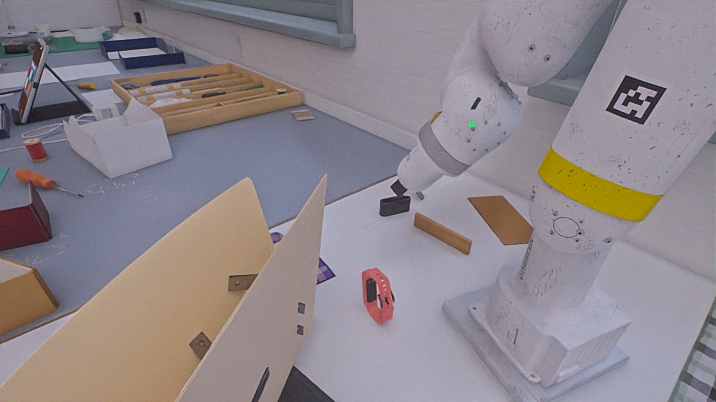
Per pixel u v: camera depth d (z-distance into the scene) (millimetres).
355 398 433
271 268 277
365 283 521
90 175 865
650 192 241
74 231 684
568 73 655
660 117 214
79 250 639
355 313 540
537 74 342
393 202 737
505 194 841
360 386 446
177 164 923
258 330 283
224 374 234
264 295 276
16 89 1433
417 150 452
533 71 340
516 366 451
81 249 642
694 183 593
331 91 1232
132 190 813
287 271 325
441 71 882
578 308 430
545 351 417
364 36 1030
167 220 721
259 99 1222
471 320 512
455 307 531
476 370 468
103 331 259
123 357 272
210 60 1864
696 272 634
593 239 277
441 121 421
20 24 2559
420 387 447
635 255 669
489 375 462
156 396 297
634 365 478
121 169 865
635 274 626
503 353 469
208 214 359
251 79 1553
